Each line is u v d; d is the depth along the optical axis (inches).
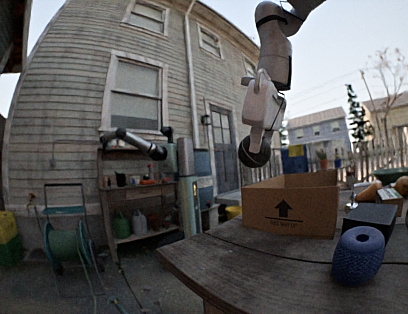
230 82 156.57
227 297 5.56
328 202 8.66
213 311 8.30
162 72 99.85
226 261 9.29
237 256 9.75
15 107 36.49
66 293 19.92
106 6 70.53
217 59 147.96
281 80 8.62
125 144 79.12
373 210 5.88
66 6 46.46
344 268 3.29
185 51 118.92
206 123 113.32
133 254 55.91
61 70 55.44
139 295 30.17
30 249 30.32
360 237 3.95
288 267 6.87
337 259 4.09
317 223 9.16
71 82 60.35
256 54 213.87
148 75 98.15
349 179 57.43
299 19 6.63
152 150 46.76
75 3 51.13
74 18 54.51
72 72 60.21
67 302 16.50
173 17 115.82
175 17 117.96
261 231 13.46
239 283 6.61
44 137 50.13
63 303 15.28
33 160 44.85
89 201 62.15
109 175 68.88
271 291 5.23
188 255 10.65
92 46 67.48
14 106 35.70
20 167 38.90
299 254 7.85
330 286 3.52
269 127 9.18
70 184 41.82
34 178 44.19
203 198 76.60
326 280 4.13
